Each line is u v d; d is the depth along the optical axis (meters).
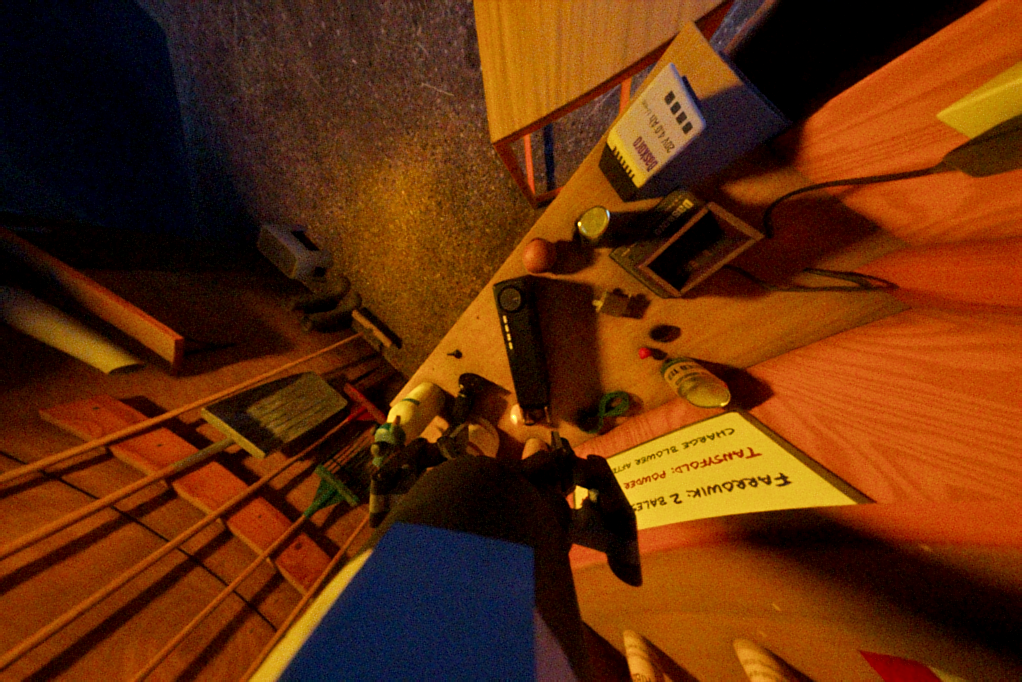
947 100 0.286
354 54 1.295
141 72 1.734
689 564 0.185
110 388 1.101
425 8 1.147
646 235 0.439
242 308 1.574
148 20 1.598
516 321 0.507
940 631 0.151
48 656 0.810
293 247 1.633
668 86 0.318
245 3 1.395
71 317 1.072
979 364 0.344
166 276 1.472
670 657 0.224
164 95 1.743
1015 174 0.304
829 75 0.606
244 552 1.005
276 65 1.445
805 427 0.375
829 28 0.594
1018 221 0.332
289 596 1.005
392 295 1.755
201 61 1.582
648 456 0.492
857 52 0.595
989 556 0.134
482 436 0.703
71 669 0.812
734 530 0.173
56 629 0.785
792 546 0.157
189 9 1.503
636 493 0.456
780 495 0.336
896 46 0.581
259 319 1.588
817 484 0.326
